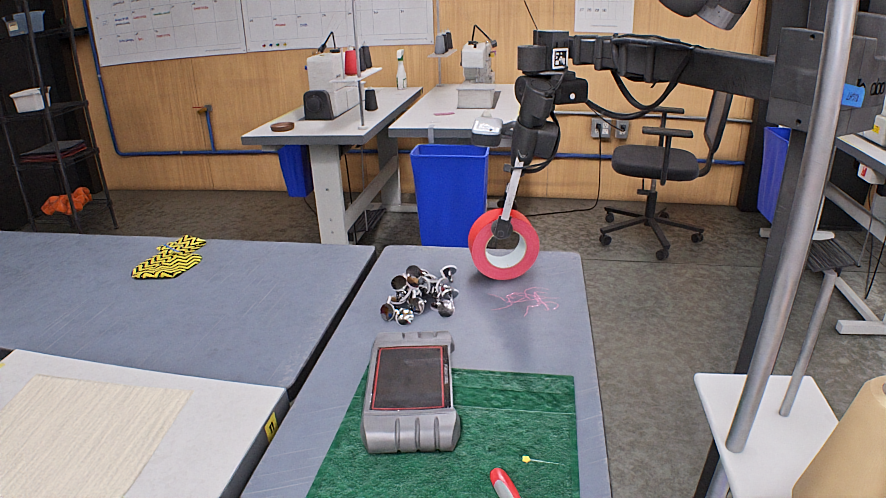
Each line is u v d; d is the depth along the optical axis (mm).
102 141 3897
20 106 2780
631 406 1765
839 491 255
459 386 764
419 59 3308
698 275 2568
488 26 3159
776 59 483
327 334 918
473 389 757
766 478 322
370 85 3426
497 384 765
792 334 2083
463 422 698
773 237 554
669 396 1799
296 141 2133
